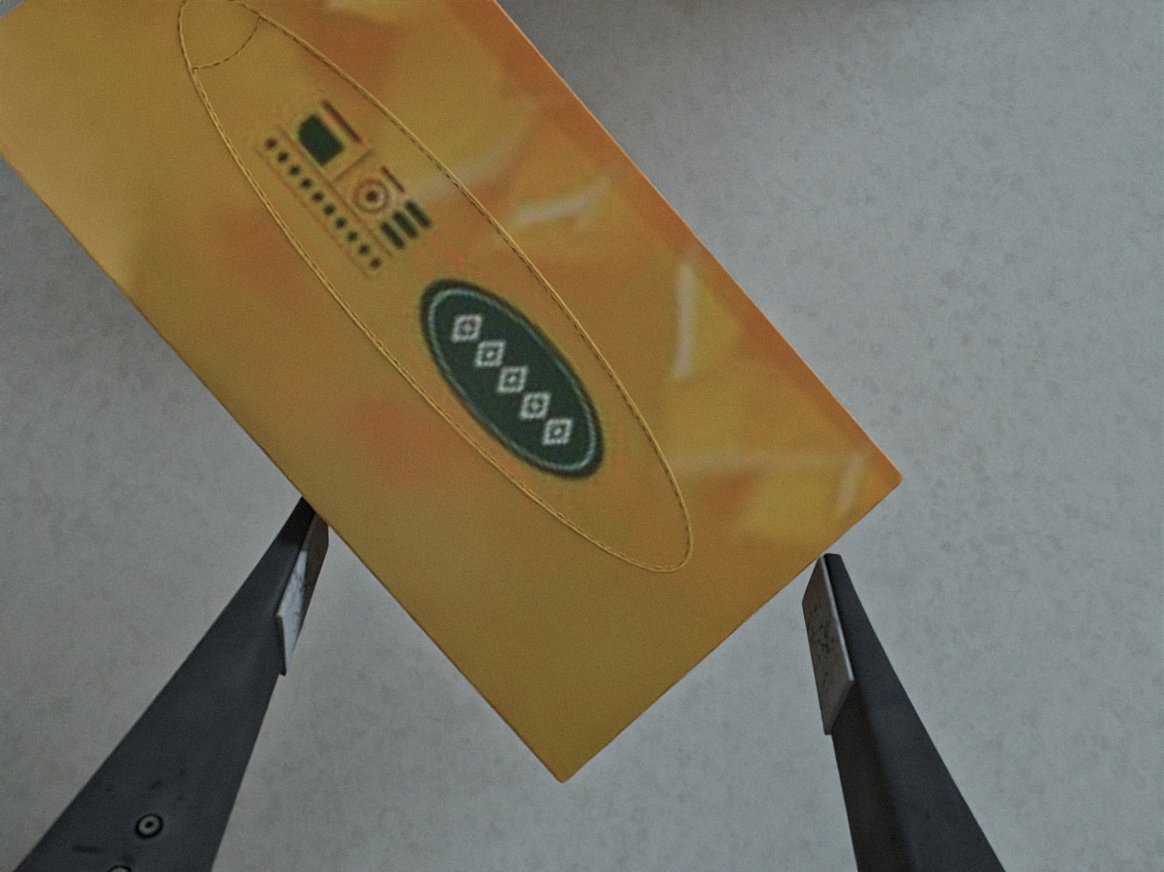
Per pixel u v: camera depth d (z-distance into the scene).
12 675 0.255
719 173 0.296
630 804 0.251
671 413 0.191
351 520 0.184
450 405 0.187
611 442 0.189
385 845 0.247
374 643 0.259
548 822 0.249
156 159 0.183
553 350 0.189
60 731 0.252
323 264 0.185
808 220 0.293
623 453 0.190
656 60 0.305
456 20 0.190
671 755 0.254
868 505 0.194
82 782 0.249
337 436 0.185
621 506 0.189
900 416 0.278
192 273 0.183
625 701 0.188
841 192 0.296
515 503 0.187
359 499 0.185
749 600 0.191
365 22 0.188
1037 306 0.288
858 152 0.299
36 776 0.249
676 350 0.191
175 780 0.143
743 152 0.298
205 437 0.272
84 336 0.278
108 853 0.133
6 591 0.260
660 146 0.298
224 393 0.183
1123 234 0.294
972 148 0.300
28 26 0.182
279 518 0.267
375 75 0.188
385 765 0.252
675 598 0.190
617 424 0.190
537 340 0.189
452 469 0.186
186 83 0.184
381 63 0.188
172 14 0.185
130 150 0.183
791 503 0.192
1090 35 0.311
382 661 0.258
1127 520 0.273
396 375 0.186
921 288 0.288
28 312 0.280
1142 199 0.297
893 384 0.281
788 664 0.261
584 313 0.190
